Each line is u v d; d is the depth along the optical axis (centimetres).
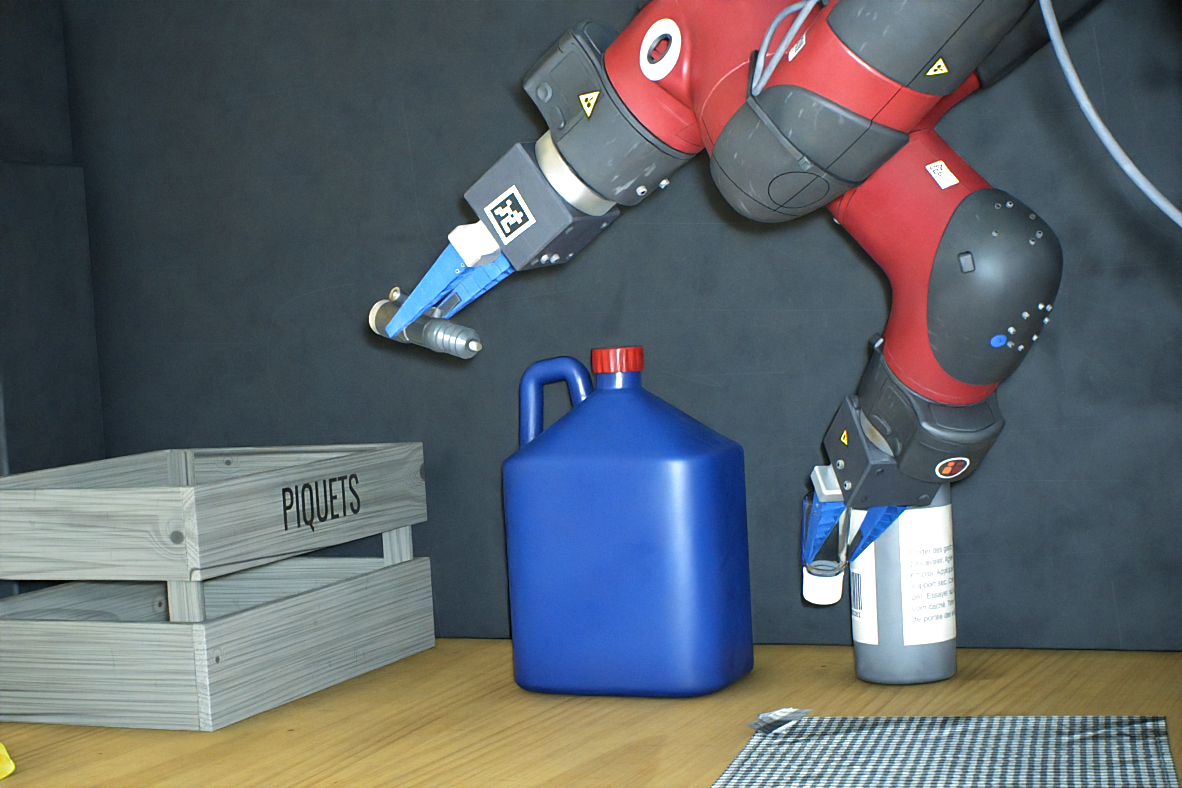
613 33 131.4
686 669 175.2
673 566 174.5
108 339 229.8
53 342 219.9
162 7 221.9
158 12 222.2
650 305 201.0
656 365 201.4
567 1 201.3
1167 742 148.8
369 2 210.8
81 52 227.2
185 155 222.7
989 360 136.3
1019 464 186.9
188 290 224.4
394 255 212.8
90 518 178.0
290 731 173.1
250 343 221.7
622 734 163.8
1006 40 137.6
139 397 228.9
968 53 106.9
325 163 215.2
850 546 160.5
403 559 208.5
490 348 209.1
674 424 177.3
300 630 187.4
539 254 132.3
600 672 178.3
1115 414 182.7
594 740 162.3
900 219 136.1
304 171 216.4
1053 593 186.8
